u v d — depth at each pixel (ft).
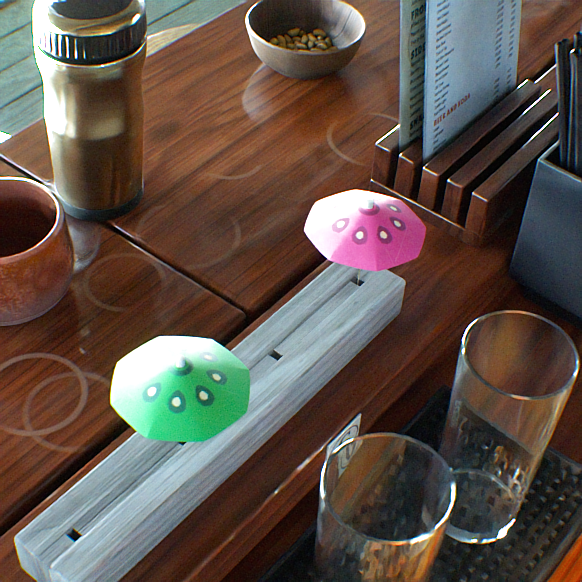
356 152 2.988
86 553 1.916
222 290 2.582
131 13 2.367
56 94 2.468
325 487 2.346
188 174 2.879
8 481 2.149
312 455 2.247
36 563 1.919
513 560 2.218
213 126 3.038
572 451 2.448
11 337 2.428
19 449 2.208
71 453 2.211
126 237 2.715
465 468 2.366
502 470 2.386
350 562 2.201
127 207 2.725
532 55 3.418
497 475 2.369
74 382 2.346
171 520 2.058
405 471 2.350
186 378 1.952
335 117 3.101
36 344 2.418
